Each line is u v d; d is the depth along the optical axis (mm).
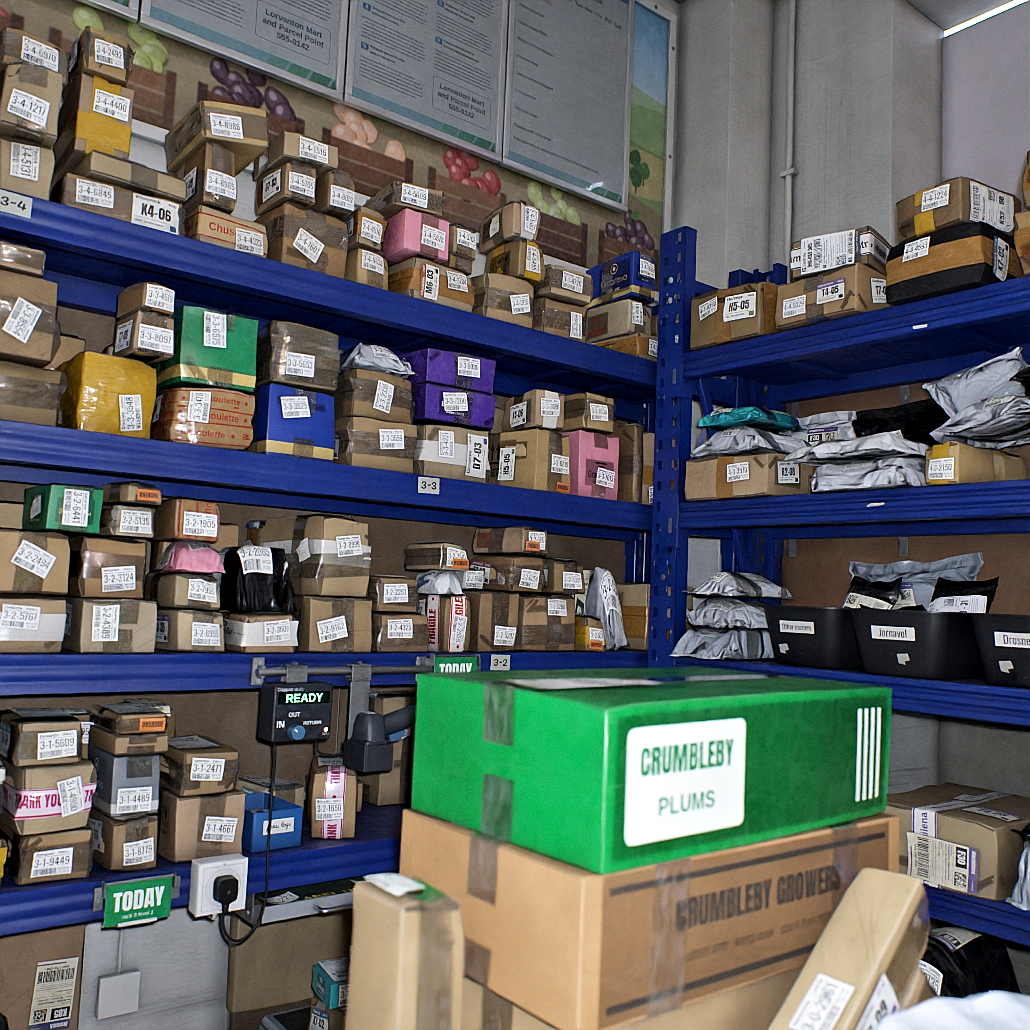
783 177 3050
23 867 1489
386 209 1960
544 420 2153
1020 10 2806
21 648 1501
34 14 1947
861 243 1940
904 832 1742
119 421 1619
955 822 1672
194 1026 2078
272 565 1798
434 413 1997
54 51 1567
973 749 2731
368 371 1910
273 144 1854
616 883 829
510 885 883
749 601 2246
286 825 1765
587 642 2220
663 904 864
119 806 1577
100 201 1595
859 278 1913
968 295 1754
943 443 1829
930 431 1975
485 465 2074
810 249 2008
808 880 994
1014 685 1665
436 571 2006
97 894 1525
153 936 2032
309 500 2173
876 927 945
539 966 841
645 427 2920
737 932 923
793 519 2007
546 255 2763
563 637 2185
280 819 1758
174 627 1660
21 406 1519
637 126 3034
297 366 1787
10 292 1482
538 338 2148
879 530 2243
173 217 1669
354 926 824
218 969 2115
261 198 1876
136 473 1592
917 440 2009
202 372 1693
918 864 1717
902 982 938
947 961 1760
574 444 2273
